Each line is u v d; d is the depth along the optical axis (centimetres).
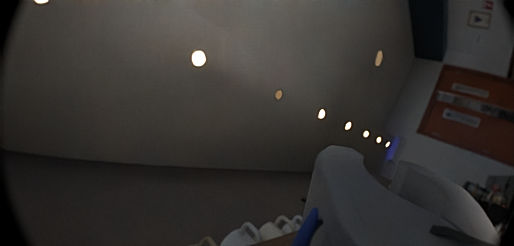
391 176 392.2
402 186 13.5
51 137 74.6
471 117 357.7
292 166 191.0
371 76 322.8
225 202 97.9
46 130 72.9
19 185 53.9
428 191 11.2
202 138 120.8
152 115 99.1
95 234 53.0
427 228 7.3
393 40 344.0
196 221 76.9
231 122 131.1
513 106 308.2
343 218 7.5
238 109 131.8
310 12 194.0
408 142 398.9
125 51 84.2
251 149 149.8
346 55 256.8
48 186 60.7
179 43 97.7
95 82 80.2
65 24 68.2
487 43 373.4
